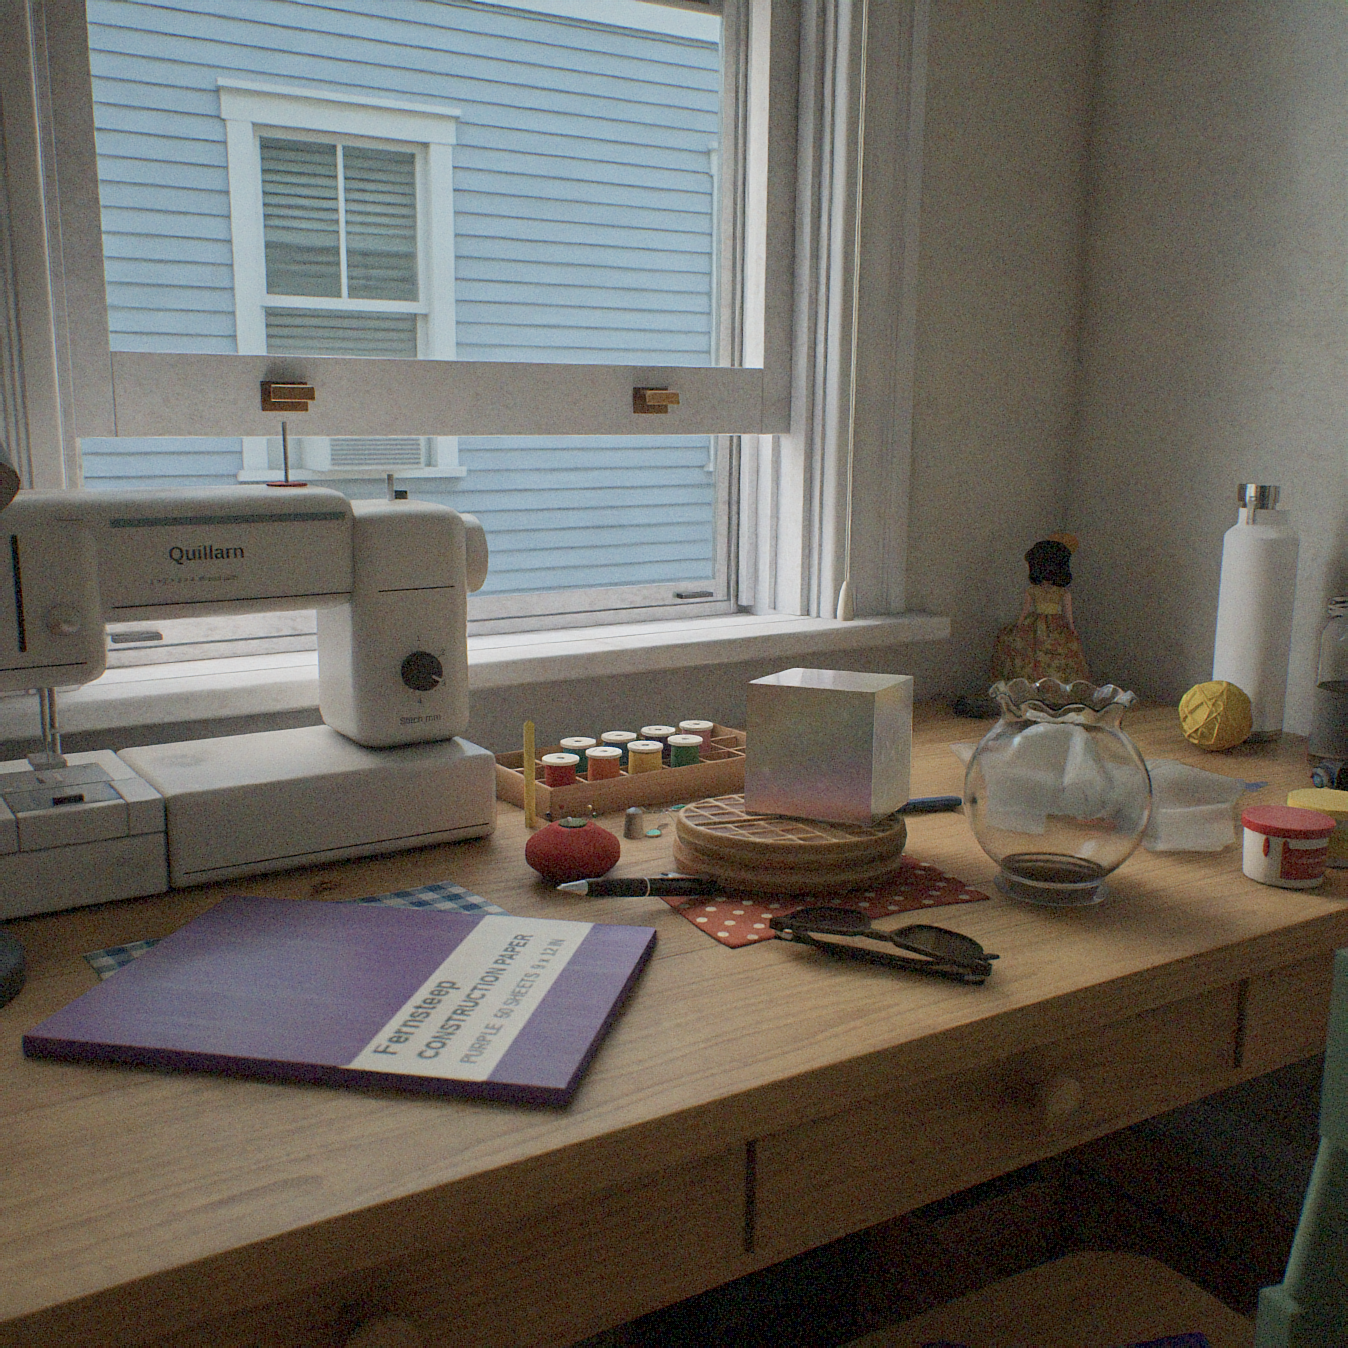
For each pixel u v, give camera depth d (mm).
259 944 912
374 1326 657
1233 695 1472
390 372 1385
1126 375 1762
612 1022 830
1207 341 1662
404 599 1131
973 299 1714
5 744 1192
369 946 910
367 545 1110
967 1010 851
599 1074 766
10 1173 666
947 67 1635
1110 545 1807
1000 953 940
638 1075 765
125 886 1010
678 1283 799
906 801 1155
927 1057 821
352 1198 646
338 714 1170
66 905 990
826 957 930
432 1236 661
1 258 1134
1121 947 953
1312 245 1543
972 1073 903
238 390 1310
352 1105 731
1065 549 1680
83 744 1226
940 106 1639
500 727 1441
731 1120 748
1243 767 1429
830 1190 851
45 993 864
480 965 881
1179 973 939
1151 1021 995
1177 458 1711
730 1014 842
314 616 1487
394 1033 787
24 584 979
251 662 1349
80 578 998
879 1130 866
